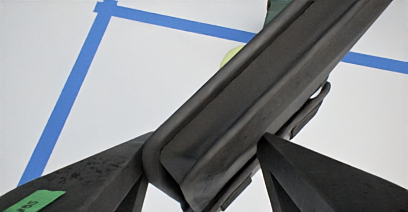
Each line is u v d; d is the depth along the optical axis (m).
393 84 0.551
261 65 0.125
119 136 0.495
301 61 0.116
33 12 0.577
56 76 0.531
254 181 0.477
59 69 0.536
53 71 0.534
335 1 0.133
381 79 0.554
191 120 0.117
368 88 0.546
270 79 0.127
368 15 0.129
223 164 0.115
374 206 0.079
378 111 0.530
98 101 0.516
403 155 0.503
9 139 0.487
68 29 0.567
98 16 0.580
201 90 0.113
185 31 0.576
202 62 0.553
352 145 0.505
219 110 0.121
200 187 0.132
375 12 0.132
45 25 0.568
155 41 0.565
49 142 0.487
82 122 0.502
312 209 0.091
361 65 0.563
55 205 0.081
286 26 0.123
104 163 0.107
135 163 0.118
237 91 0.123
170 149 0.116
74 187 0.091
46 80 0.527
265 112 0.117
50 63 0.539
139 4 0.595
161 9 0.592
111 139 0.493
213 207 0.218
